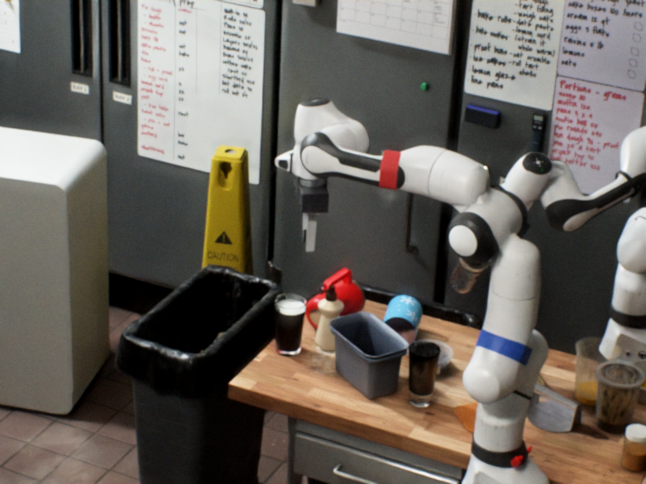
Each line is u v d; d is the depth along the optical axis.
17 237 5.243
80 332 5.447
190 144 5.678
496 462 3.620
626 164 3.839
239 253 5.402
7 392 5.523
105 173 5.480
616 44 4.823
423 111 5.196
